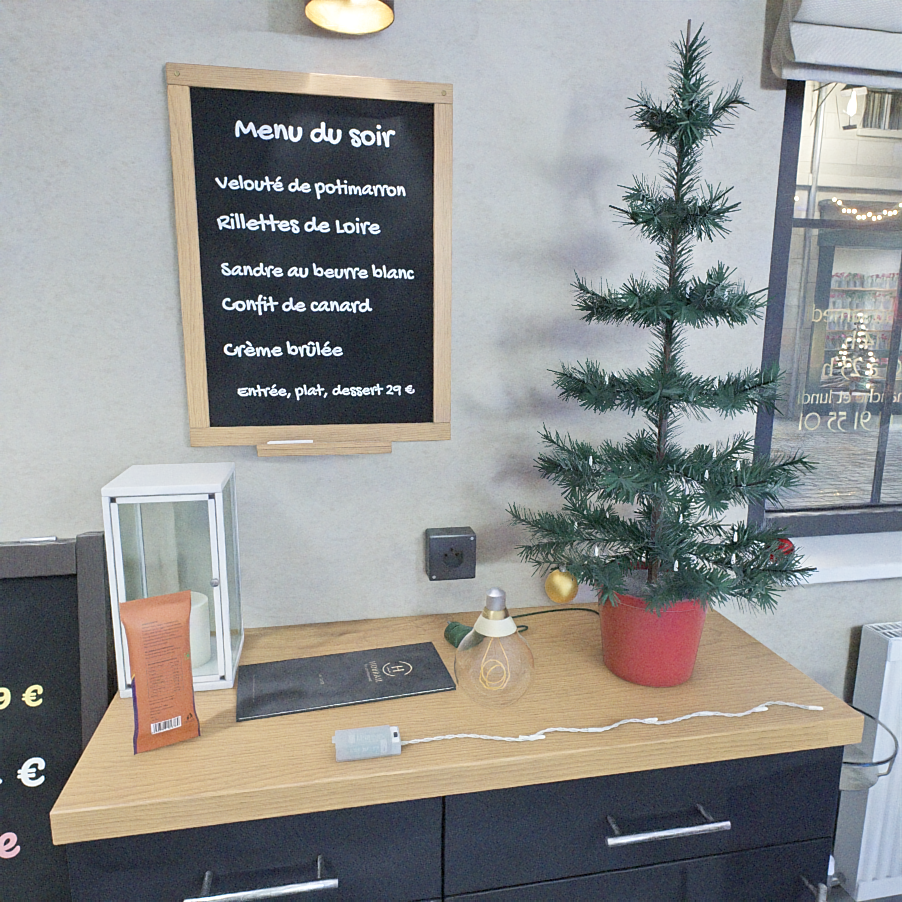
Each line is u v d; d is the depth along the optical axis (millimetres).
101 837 719
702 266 1177
